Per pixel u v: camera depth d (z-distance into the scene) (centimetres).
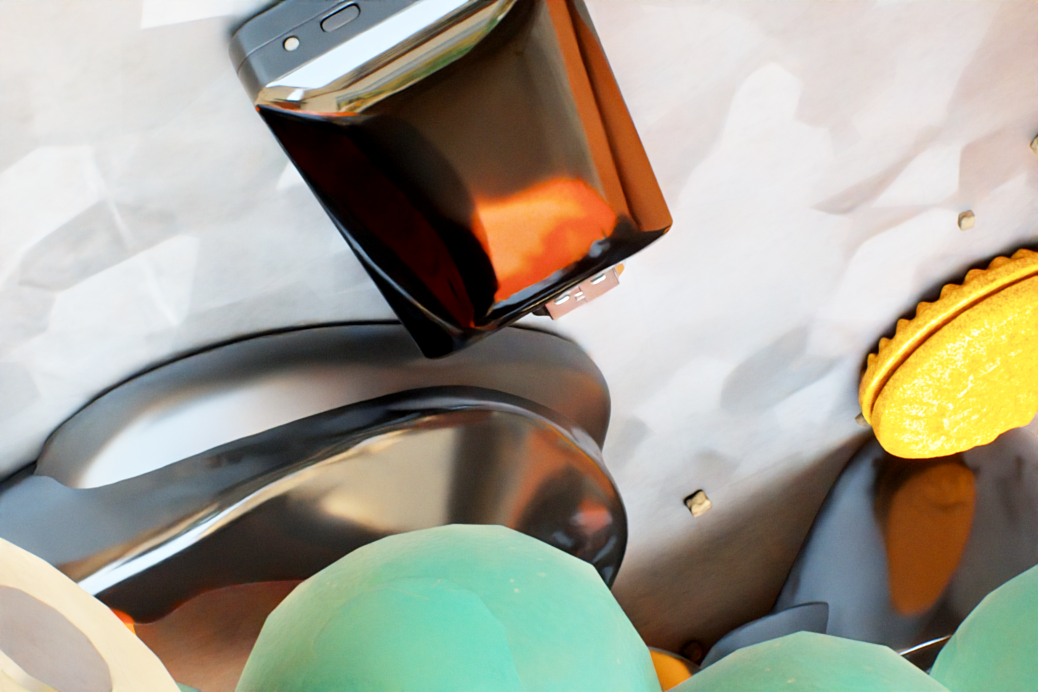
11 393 30.8
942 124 36.0
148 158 28.1
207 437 31.6
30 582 11.3
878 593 41.8
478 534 12.6
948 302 40.1
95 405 31.6
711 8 30.7
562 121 28.9
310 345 32.3
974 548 42.4
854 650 12.8
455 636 11.9
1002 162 37.9
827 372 41.4
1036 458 45.1
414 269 30.3
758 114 33.4
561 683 11.9
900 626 41.4
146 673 11.3
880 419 41.3
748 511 45.0
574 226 31.0
